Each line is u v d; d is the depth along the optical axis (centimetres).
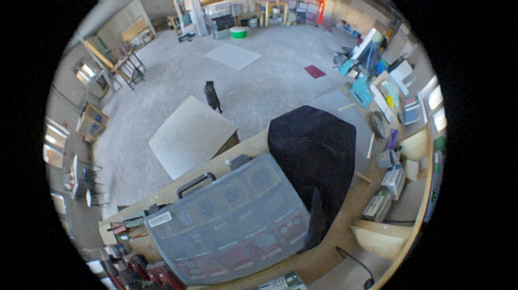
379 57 231.5
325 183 30.1
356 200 26.7
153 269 16.2
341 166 31.2
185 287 14.4
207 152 46.2
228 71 167.1
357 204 26.1
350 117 37.2
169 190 32.4
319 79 155.0
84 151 119.6
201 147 47.1
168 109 150.7
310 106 39.1
